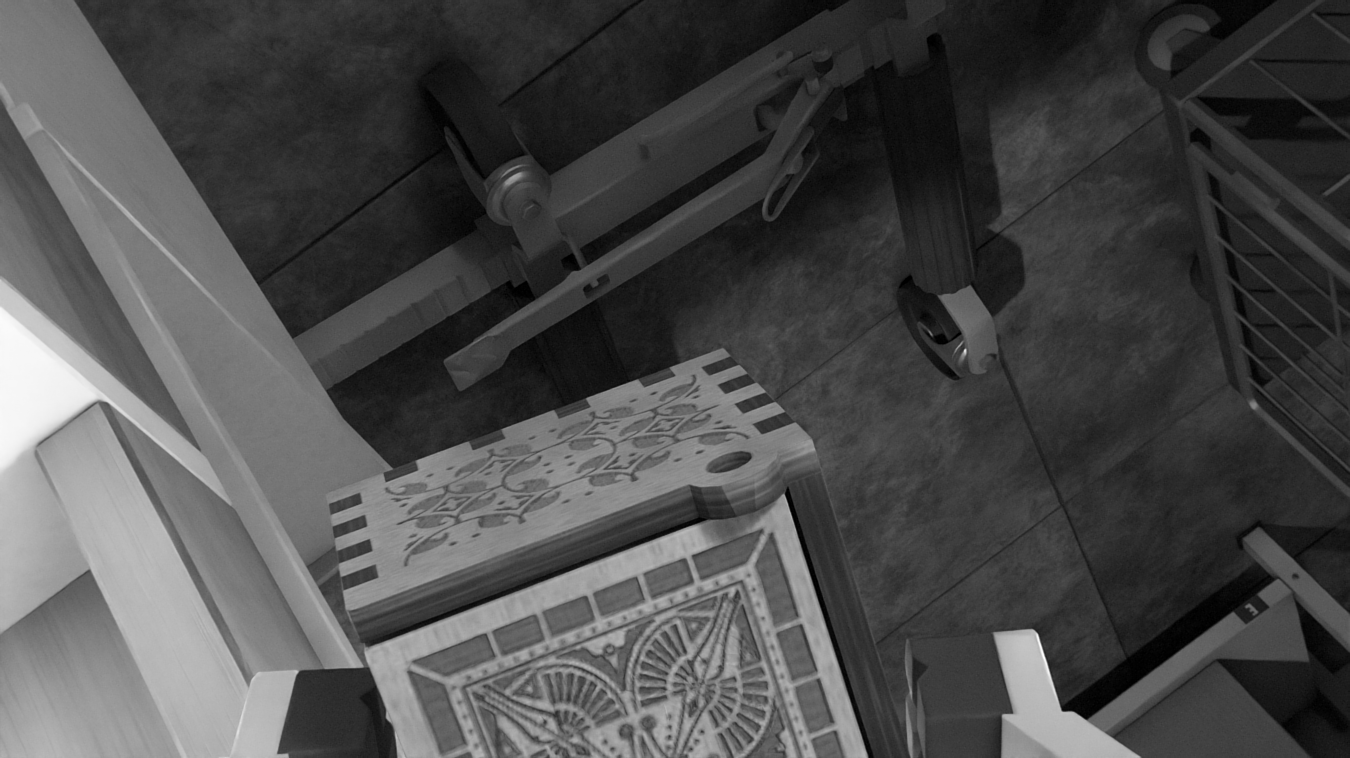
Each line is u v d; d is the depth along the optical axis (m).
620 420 0.227
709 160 1.794
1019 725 0.213
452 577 0.201
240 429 0.951
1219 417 2.812
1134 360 2.593
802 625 0.210
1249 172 2.135
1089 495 2.772
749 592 0.208
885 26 1.795
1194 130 2.032
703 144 1.776
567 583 0.203
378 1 1.615
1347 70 2.101
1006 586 2.827
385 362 1.891
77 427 0.563
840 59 1.793
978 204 2.202
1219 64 1.999
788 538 0.207
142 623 0.519
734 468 0.207
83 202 0.758
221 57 1.575
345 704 0.224
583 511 0.205
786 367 2.220
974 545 2.703
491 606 0.202
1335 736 3.355
